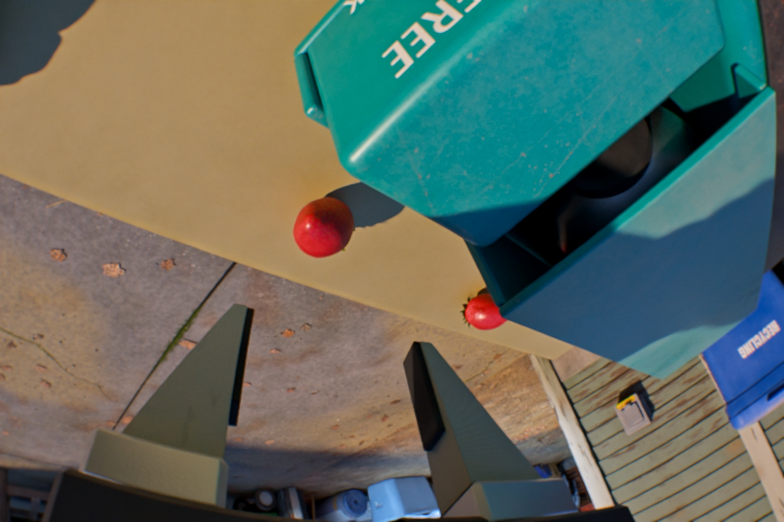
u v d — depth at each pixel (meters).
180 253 1.094
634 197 0.112
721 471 1.486
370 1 0.085
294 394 1.953
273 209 0.168
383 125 0.067
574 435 2.044
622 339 0.141
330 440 2.623
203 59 0.111
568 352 2.243
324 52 0.091
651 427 1.814
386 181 0.075
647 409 1.849
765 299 1.183
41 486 2.309
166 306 1.235
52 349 1.197
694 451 1.617
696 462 1.595
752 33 0.065
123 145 0.122
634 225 0.083
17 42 0.078
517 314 0.097
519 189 0.086
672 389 1.803
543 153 0.080
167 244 1.054
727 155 0.074
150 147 0.127
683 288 0.125
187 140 0.131
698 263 0.113
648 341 0.158
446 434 0.096
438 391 0.105
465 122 0.069
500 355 2.283
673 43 0.065
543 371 2.286
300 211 0.159
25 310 1.016
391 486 4.015
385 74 0.070
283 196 0.164
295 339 1.589
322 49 0.093
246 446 2.360
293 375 1.804
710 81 0.094
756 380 1.118
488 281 0.101
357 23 0.085
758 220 0.107
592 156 0.084
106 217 0.912
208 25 0.104
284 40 0.116
